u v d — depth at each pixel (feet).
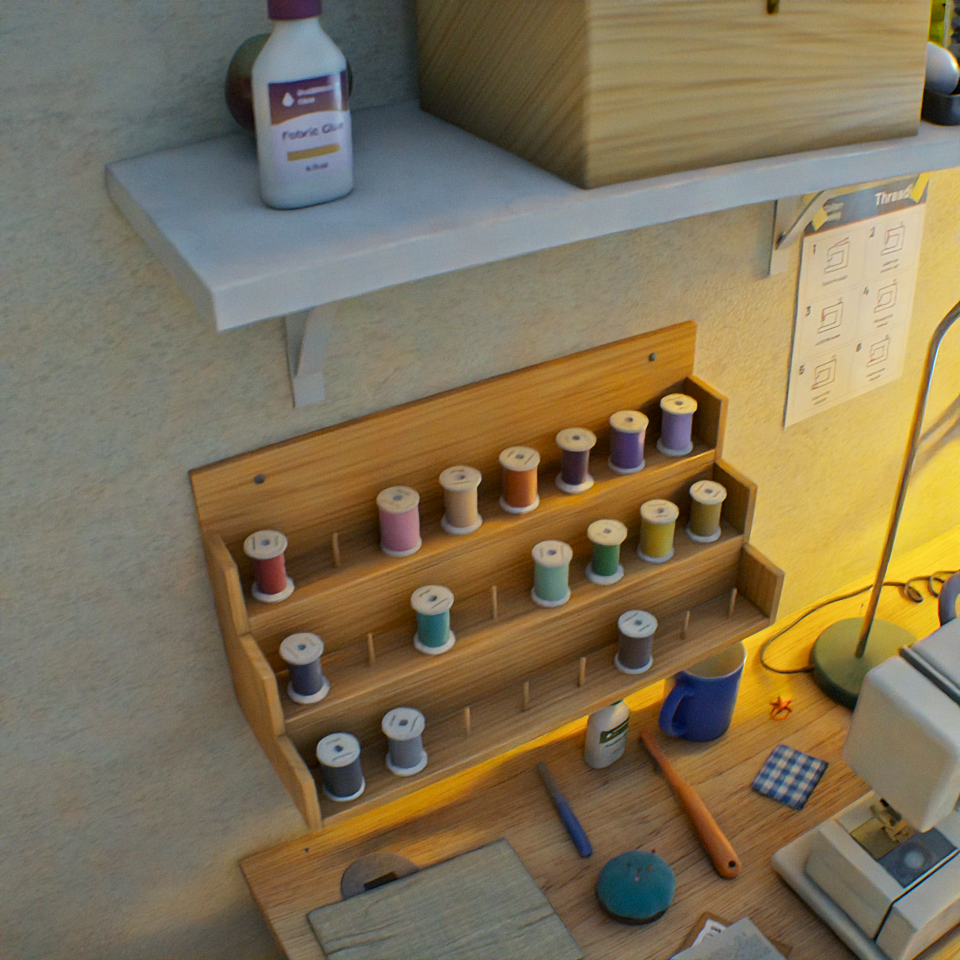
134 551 2.551
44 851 2.866
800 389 3.541
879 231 3.363
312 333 2.378
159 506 2.527
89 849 2.952
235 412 2.510
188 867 3.202
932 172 3.367
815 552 4.098
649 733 3.514
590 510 3.000
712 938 2.916
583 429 2.975
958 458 4.372
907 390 3.899
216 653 2.838
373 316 2.574
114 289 2.203
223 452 2.547
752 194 1.948
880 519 4.248
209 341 2.384
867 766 2.601
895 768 2.501
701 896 3.060
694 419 3.200
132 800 2.943
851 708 3.651
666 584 3.071
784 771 3.434
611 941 2.945
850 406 3.747
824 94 1.976
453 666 2.781
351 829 3.307
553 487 3.007
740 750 3.538
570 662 3.024
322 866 3.185
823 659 3.782
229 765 3.068
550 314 2.844
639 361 3.048
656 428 3.221
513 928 2.980
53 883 2.945
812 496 3.895
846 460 3.900
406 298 2.595
